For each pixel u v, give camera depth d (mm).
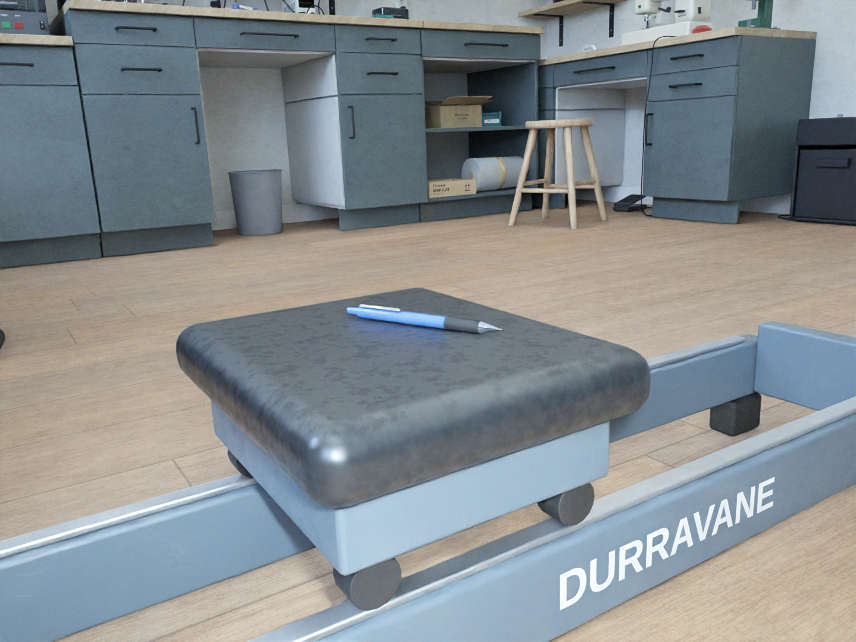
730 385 930
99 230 2651
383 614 432
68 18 2503
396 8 3780
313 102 3257
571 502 500
